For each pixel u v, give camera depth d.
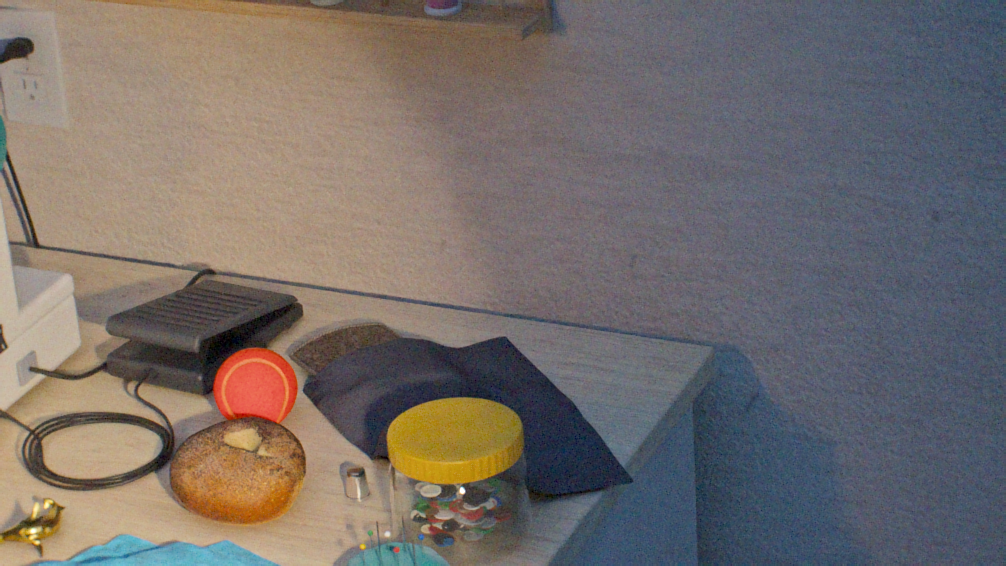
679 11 2.008
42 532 1.865
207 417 2.031
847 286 2.052
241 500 1.857
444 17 2.034
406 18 2.041
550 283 2.170
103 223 2.346
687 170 2.067
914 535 2.127
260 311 2.116
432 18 2.034
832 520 2.155
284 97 2.200
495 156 2.137
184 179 2.284
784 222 2.051
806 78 1.987
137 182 2.308
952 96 1.942
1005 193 1.958
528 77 2.091
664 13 2.014
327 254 2.254
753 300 2.094
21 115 2.324
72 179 2.339
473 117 2.130
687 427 2.096
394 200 2.199
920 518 2.117
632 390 2.028
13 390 2.048
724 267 2.092
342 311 2.187
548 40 2.068
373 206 2.211
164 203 2.306
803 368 2.102
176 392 2.073
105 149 2.307
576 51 2.062
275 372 1.979
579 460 1.927
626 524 1.992
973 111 1.940
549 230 2.147
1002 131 1.937
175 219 2.308
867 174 2.001
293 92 2.194
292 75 2.187
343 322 2.168
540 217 2.145
